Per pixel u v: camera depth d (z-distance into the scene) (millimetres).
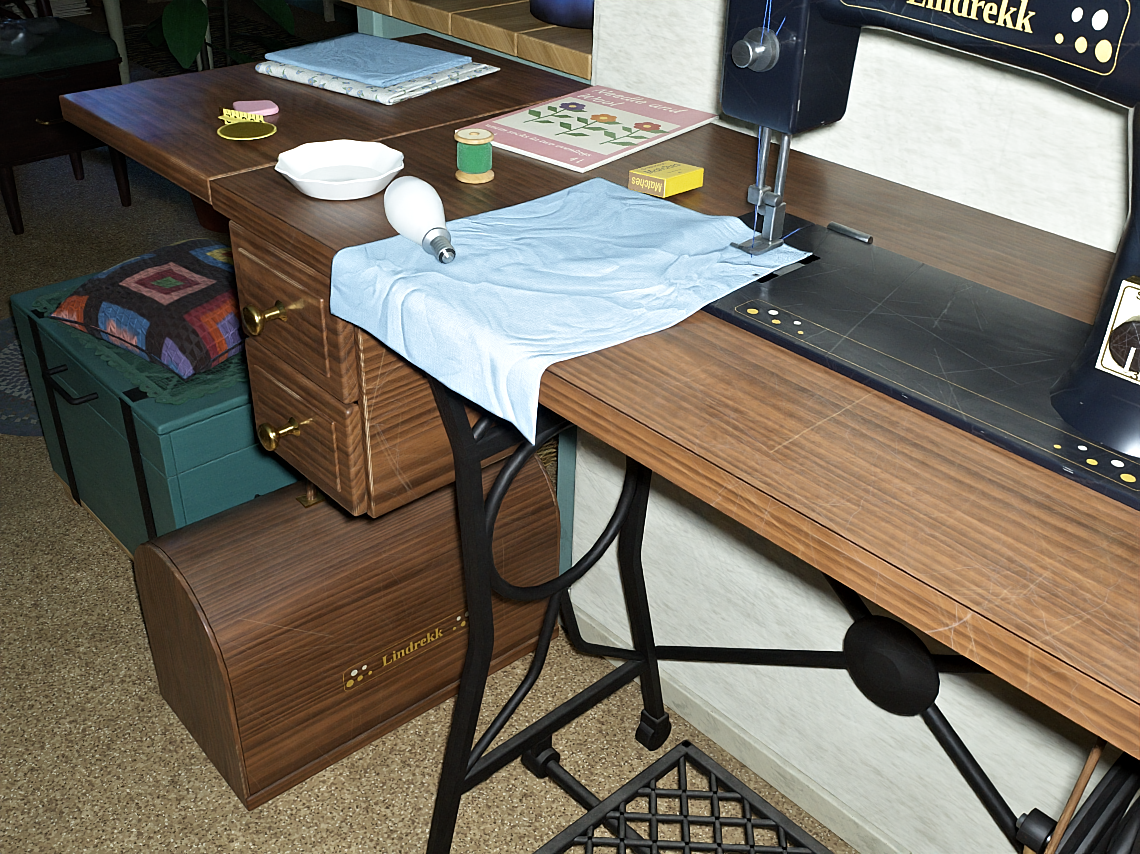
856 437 609
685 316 719
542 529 1468
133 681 1493
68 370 1575
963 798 1167
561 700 1487
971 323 717
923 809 1215
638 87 1160
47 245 2669
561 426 1029
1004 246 841
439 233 778
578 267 779
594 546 1161
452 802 1152
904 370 662
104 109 1059
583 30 1334
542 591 1117
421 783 1365
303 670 1285
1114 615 492
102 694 1472
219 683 1230
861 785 1275
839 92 719
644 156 988
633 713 1472
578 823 1152
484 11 1403
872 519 547
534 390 667
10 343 2253
